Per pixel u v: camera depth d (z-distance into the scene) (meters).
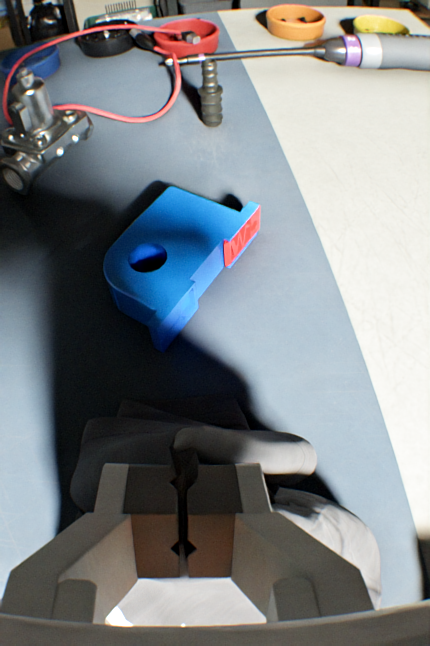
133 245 0.306
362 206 0.355
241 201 0.359
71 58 0.511
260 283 0.317
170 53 0.457
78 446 0.264
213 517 0.085
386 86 0.451
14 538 0.235
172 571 0.089
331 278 0.317
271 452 0.165
